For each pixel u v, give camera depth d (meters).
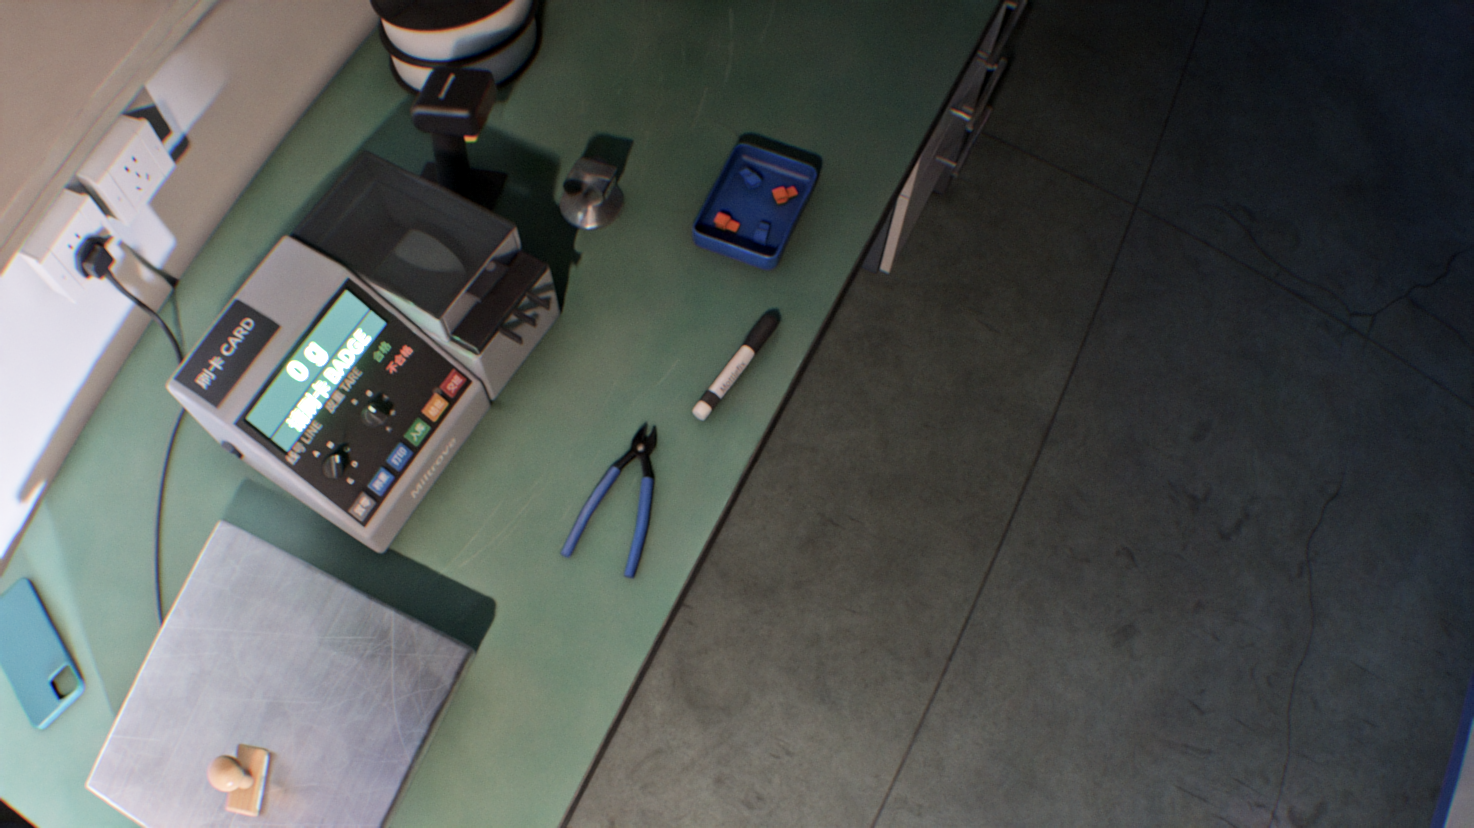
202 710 0.999
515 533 1.131
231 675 1.007
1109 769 1.934
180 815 0.975
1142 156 2.249
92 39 0.641
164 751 0.989
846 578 2.009
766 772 1.929
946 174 2.121
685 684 1.962
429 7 1.143
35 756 1.068
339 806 0.981
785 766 1.931
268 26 1.114
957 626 1.992
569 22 1.293
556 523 1.134
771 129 1.252
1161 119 2.278
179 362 1.163
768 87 1.268
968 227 2.188
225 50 1.069
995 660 1.978
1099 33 2.339
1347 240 2.219
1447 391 2.134
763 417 1.163
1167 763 1.937
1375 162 2.283
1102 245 2.187
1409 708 1.964
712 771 1.928
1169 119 2.280
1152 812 1.917
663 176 1.234
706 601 1.997
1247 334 2.147
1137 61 2.321
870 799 1.919
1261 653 1.987
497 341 1.078
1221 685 1.972
